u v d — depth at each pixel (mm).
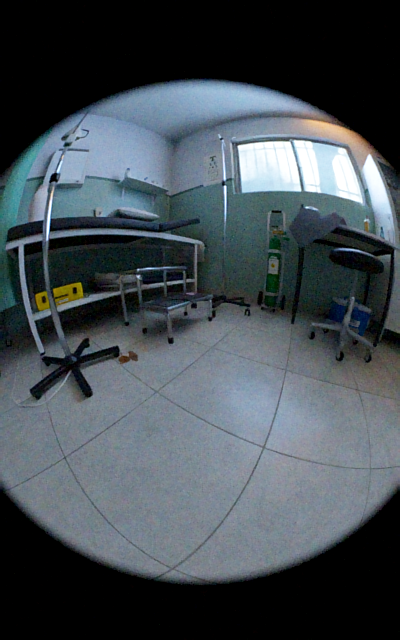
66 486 110
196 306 1283
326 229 563
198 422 333
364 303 816
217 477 203
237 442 277
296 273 1195
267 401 384
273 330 859
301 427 284
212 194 1294
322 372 471
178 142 1042
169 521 112
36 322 794
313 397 368
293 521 78
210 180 1211
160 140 903
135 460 226
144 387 440
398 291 409
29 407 249
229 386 452
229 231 1398
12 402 222
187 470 218
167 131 767
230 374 506
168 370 525
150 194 1321
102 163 657
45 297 573
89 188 744
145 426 312
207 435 299
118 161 769
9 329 559
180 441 283
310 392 390
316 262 1041
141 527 89
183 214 1596
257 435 289
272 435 282
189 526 105
